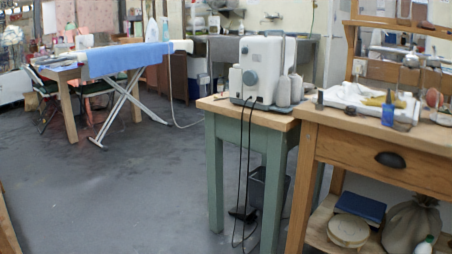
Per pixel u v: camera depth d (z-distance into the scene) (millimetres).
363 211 1171
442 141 614
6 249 619
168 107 3635
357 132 761
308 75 3117
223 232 1451
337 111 846
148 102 3881
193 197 1757
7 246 622
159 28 3702
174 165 2157
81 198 1699
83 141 2586
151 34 2695
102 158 2252
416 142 648
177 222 1524
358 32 6176
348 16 2735
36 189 1753
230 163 2189
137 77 2649
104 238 1368
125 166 2130
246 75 1004
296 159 2241
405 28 908
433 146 616
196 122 3066
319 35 2863
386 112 706
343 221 1101
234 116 1067
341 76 2934
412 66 613
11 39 3362
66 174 1980
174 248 1332
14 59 3606
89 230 1416
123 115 3340
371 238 1088
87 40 3018
